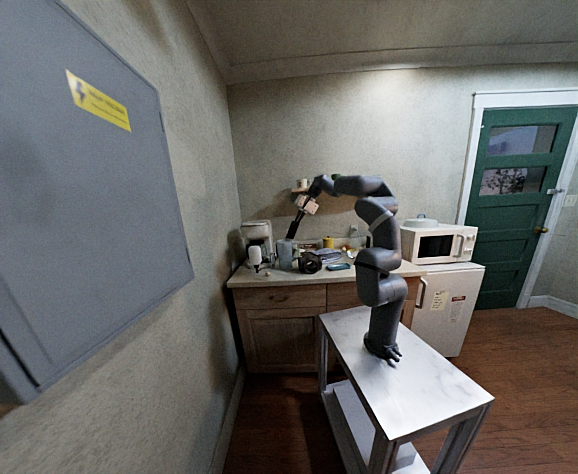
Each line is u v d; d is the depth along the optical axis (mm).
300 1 705
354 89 1096
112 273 254
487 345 1147
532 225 1295
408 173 1227
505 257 1386
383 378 443
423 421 337
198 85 729
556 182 1193
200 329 644
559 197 1203
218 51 907
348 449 623
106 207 251
